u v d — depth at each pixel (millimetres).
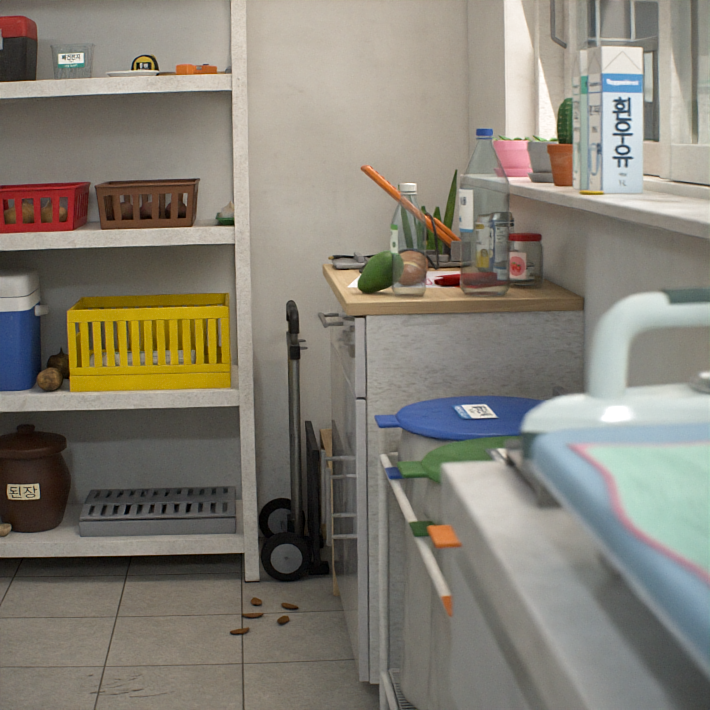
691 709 580
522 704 787
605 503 670
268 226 3466
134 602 3091
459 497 958
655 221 1560
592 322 2280
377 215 3486
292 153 3438
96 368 3143
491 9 3079
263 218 3461
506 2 2925
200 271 3471
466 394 2343
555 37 2872
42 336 3464
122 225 3090
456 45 3424
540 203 2654
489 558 840
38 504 3215
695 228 1417
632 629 683
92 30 3336
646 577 580
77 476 3538
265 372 3533
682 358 1799
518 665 826
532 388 2352
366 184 3469
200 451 3555
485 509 917
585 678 622
